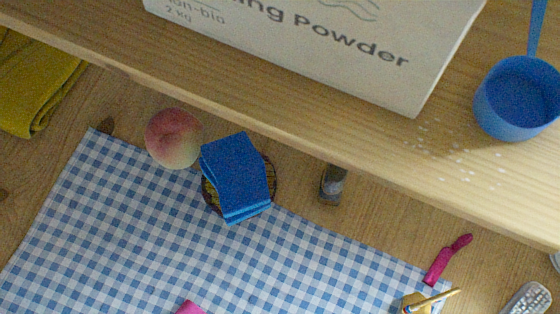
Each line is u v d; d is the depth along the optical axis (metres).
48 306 0.908
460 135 0.534
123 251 0.932
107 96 1.002
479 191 0.520
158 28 0.559
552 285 0.928
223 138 0.907
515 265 0.935
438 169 0.525
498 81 0.547
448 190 0.520
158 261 0.928
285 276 0.924
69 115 0.992
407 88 0.493
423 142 0.532
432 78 0.465
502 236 0.947
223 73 0.547
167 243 0.936
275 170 0.971
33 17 0.559
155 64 0.549
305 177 0.969
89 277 0.920
